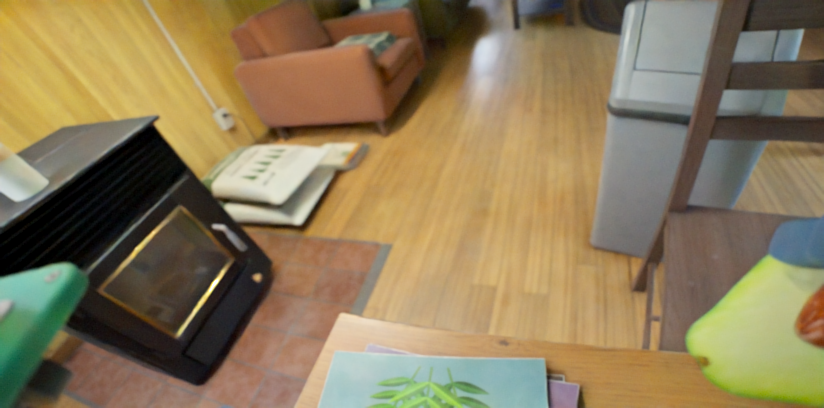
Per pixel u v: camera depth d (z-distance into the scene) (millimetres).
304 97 1974
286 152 1722
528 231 1368
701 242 681
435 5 2791
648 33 771
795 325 120
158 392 1095
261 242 1602
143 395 1093
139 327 880
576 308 1084
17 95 1135
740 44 680
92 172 811
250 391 1052
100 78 1386
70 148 890
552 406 283
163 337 943
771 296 127
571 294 1125
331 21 2350
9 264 658
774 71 521
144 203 956
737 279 602
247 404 1019
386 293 1277
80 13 1293
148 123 901
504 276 1235
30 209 663
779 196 1221
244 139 2191
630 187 978
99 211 832
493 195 1560
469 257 1330
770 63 521
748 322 129
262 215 1623
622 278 1127
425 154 1902
